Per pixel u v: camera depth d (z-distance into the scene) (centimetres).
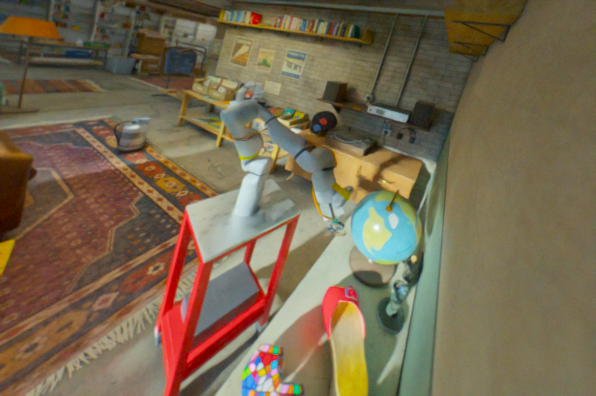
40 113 269.2
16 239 123.0
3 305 95.9
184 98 297.6
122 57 548.2
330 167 63.2
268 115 67.0
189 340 72.7
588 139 17.0
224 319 88.9
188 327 70.9
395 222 65.1
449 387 25.0
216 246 73.1
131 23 733.0
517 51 49.6
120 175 187.9
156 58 574.6
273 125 64.7
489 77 76.1
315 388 44.6
